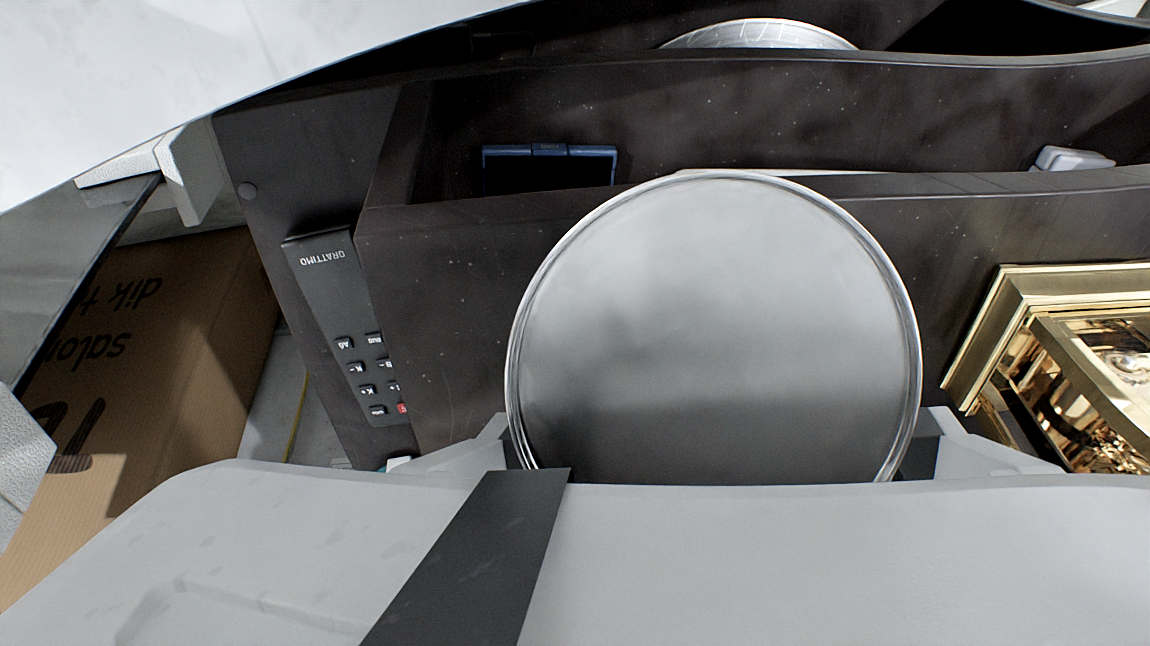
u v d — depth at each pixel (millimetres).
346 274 371
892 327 108
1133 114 327
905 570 64
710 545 76
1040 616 53
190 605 76
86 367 731
